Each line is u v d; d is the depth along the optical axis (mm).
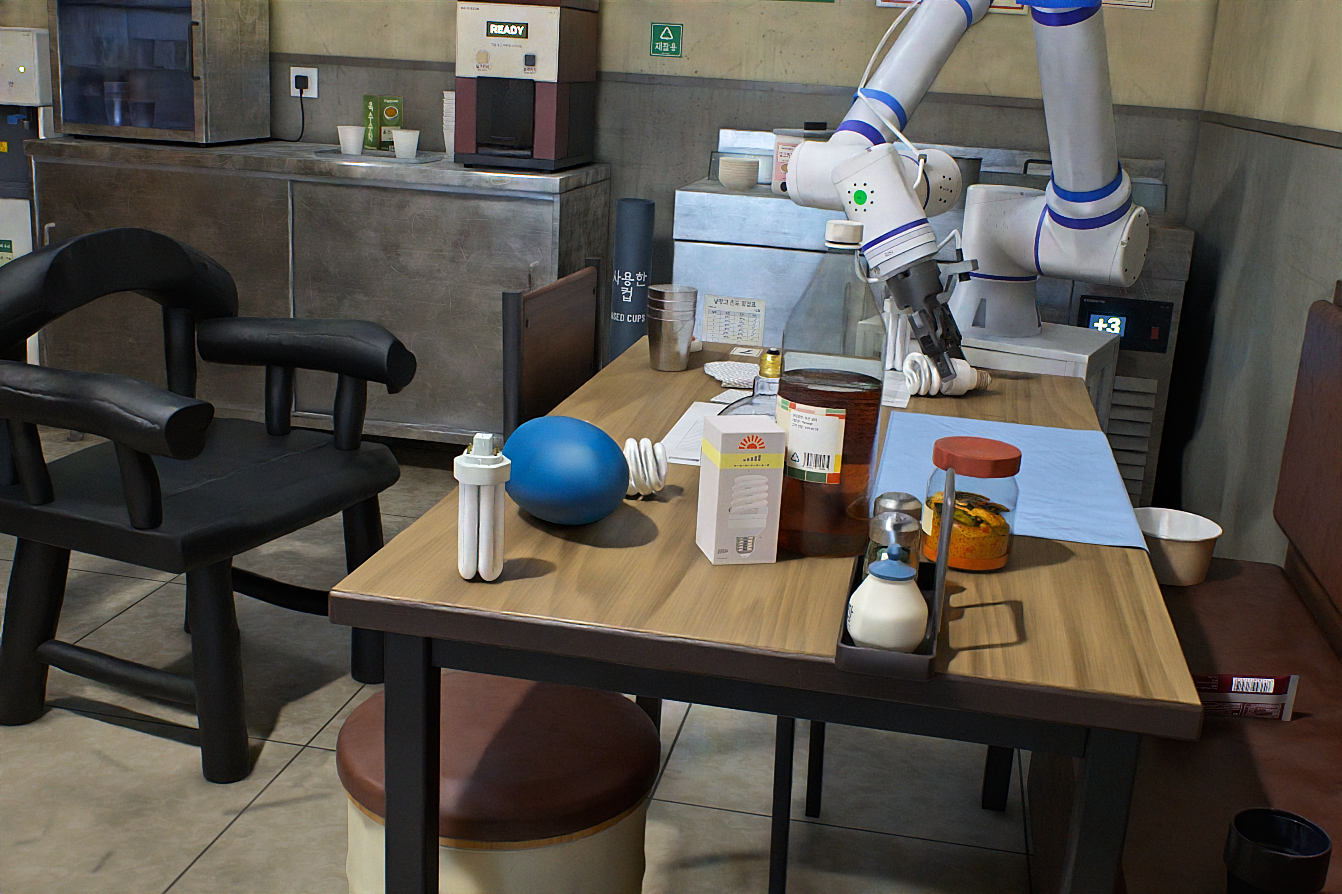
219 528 2174
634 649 1131
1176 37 3680
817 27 3848
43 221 3852
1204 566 2095
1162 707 1056
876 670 1064
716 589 1224
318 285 3771
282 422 2653
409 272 3712
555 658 1196
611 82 3991
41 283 2246
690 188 3446
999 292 2816
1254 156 3006
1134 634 1177
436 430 3779
